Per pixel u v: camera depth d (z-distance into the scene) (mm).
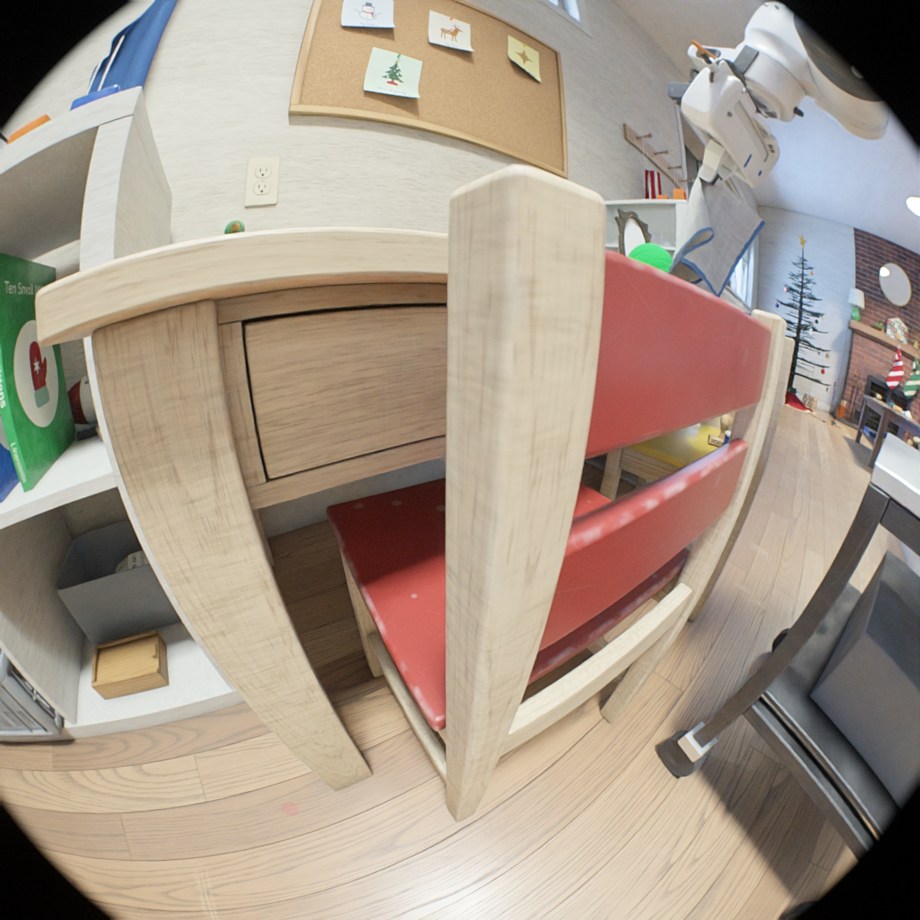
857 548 133
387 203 656
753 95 112
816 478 1099
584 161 901
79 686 271
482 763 166
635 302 84
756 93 99
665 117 1044
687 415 125
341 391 179
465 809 242
